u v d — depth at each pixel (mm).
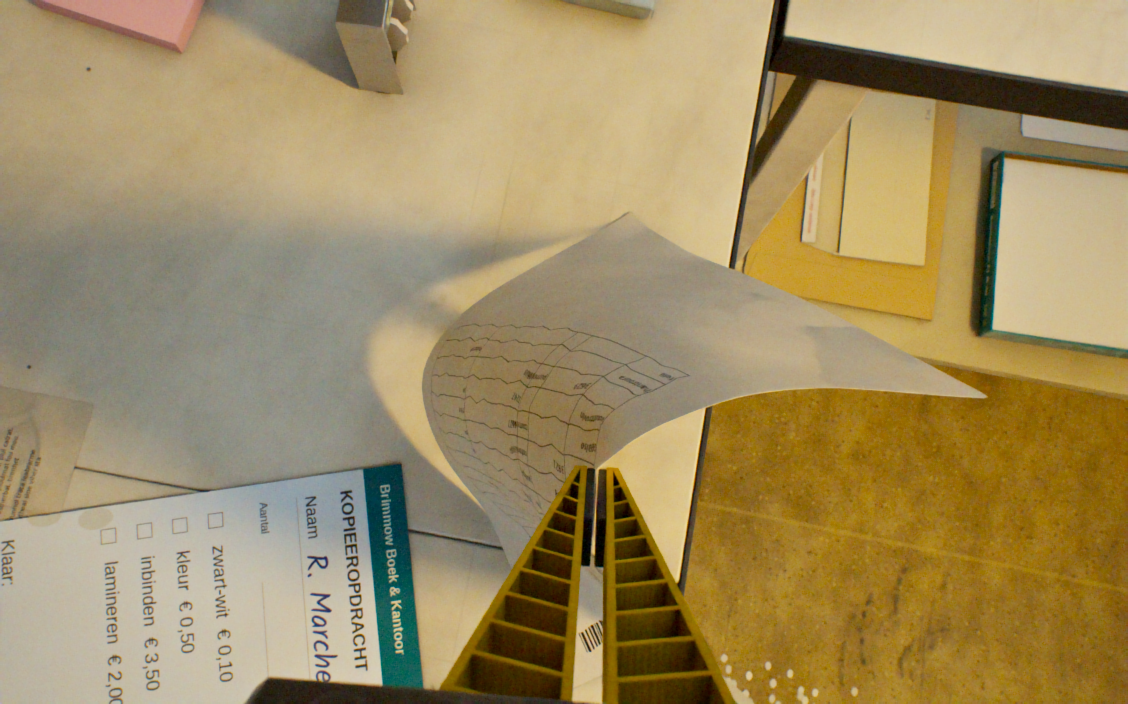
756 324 304
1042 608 1270
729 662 1251
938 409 1324
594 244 437
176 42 458
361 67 437
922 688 1248
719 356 261
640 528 189
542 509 280
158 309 440
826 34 472
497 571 417
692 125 462
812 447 1311
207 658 407
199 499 420
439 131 460
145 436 428
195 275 444
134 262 445
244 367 435
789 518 1291
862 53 471
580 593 405
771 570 1276
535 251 448
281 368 435
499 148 458
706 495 1296
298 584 413
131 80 464
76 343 436
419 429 429
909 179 1126
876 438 1315
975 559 1282
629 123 462
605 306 311
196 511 419
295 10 472
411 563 416
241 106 461
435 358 400
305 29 470
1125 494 1303
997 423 1321
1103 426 1322
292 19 471
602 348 274
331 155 457
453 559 418
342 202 452
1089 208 1107
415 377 434
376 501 421
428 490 424
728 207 453
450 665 408
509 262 447
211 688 404
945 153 1138
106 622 409
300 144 458
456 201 453
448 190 454
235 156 456
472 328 380
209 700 403
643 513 423
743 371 250
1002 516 1295
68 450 426
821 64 487
